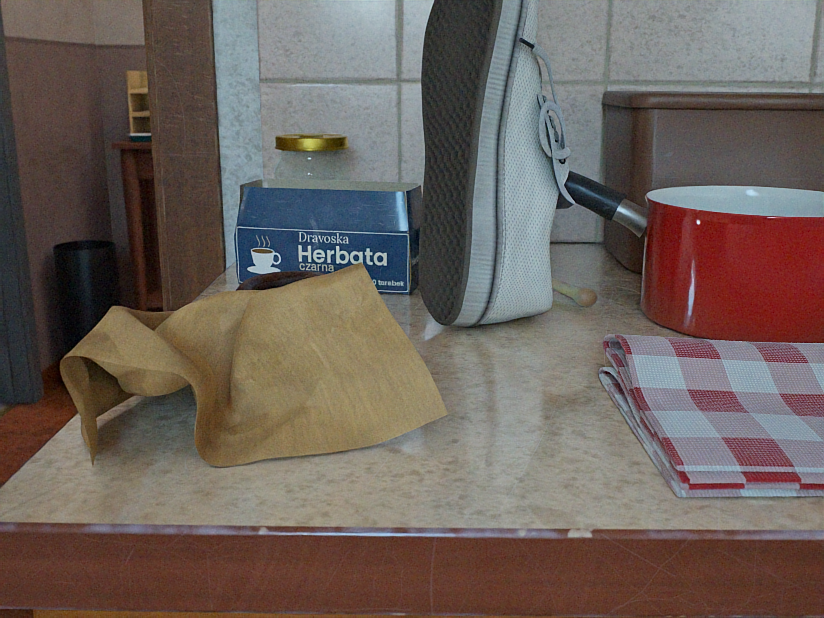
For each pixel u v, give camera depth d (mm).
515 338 566
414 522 331
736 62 846
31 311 2755
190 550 328
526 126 570
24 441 2498
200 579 331
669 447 364
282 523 330
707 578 328
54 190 2947
